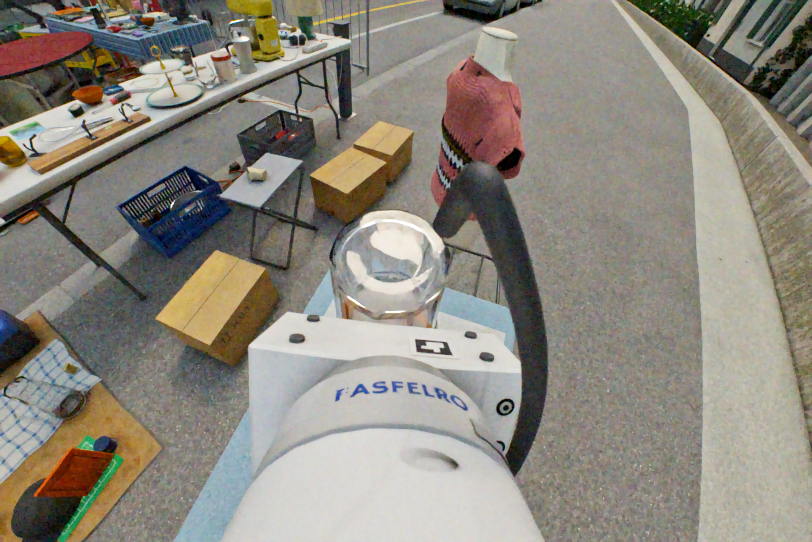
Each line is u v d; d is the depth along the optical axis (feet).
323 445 0.181
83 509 2.768
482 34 1.999
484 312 1.784
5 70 4.983
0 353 3.335
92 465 2.869
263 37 4.789
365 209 6.291
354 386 0.249
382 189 6.545
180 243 5.107
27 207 2.659
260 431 0.338
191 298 3.745
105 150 3.076
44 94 6.193
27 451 2.970
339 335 0.390
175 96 3.907
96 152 3.000
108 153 3.118
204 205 5.261
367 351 0.355
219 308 3.722
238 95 4.576
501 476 0.191
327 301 1.699
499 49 1.976
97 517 2.758
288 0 5.426
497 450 0.231
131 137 3.285
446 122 2.570
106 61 9.984
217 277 3.997
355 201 5.770
